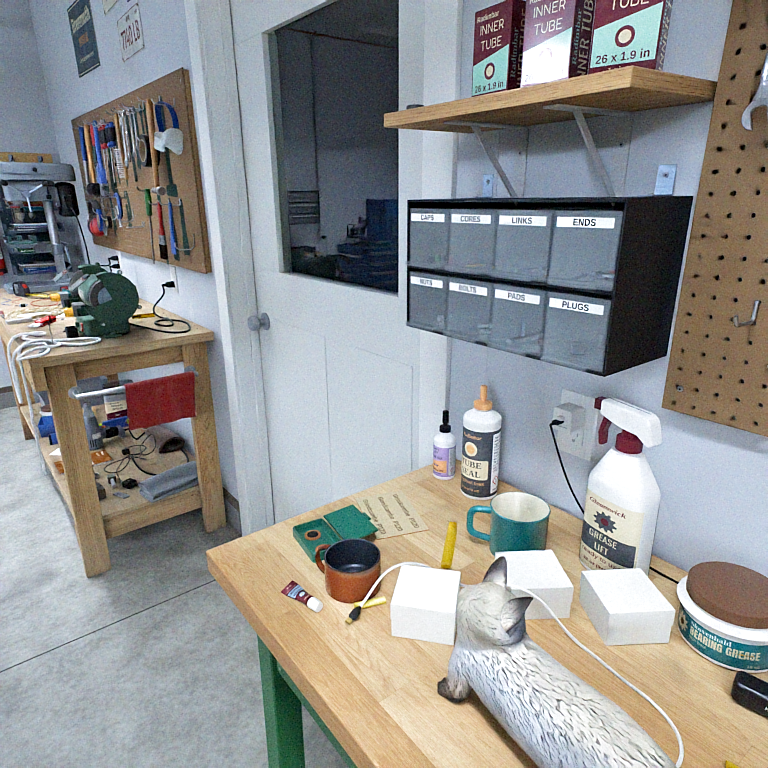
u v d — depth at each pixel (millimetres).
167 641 1891
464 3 985
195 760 1500
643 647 712
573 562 872
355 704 636
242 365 2156
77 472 2085
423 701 639
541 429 1040
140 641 1894
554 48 745
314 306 1786
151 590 2133
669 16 667
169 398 2085
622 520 780
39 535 2494
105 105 2686
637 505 762
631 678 668
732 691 635
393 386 1532
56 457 2723
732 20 668
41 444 2868
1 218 3721
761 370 715
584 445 967
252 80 1801
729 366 742
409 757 578
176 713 1633
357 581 777
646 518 769
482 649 587
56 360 1907
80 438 2061
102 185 2785
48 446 2844
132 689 1714
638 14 653
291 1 1549
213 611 2020
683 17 729
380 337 1540
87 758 1515
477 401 1019
